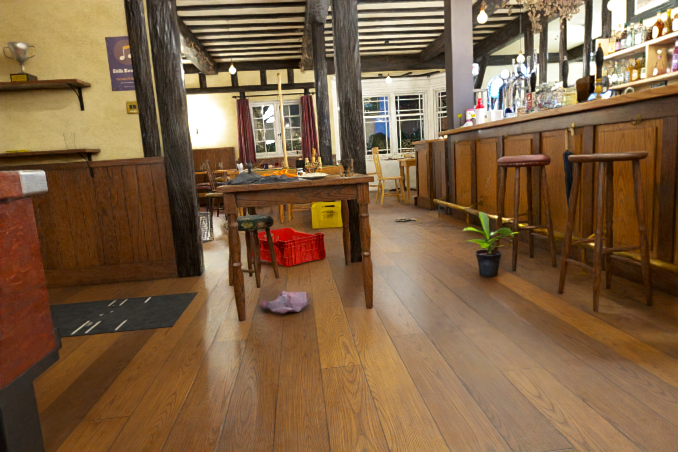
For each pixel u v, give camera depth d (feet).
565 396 4.635
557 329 6.325
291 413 4.652
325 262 11.368
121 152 10.285
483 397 4.716
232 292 9.226
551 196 10.711
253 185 7.074
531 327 6.454
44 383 5.696
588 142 9.184
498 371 5.245
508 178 12.825
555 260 9.498
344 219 10.694
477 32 26.566
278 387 5.207
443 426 4.264
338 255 12.089
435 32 25.415
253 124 30.723
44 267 10.485
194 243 10.684
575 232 9.949
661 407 4.338
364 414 4.548
